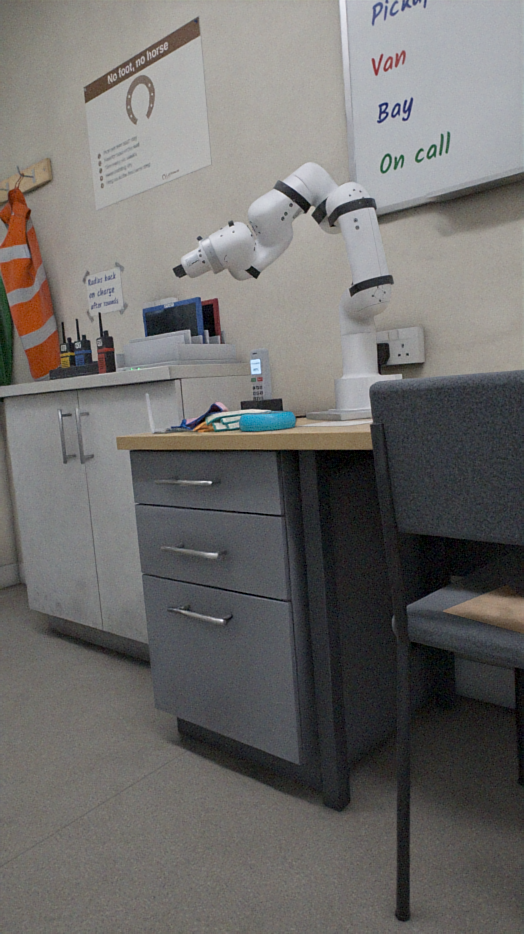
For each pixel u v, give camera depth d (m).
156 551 1.489
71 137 2.441
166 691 1.536
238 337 2.042
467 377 0.820
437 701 1.657
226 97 1.944
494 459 0.817
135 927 1.041
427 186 1.571
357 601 1.432
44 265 2.668
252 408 1.589
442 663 1.632
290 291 1.889
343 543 1.387
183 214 2.123
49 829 1.298
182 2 2.003
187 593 1.439
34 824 1.317
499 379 0.788
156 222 2.210
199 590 1.412
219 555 1.303
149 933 1.027
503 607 0.971
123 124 2.246
